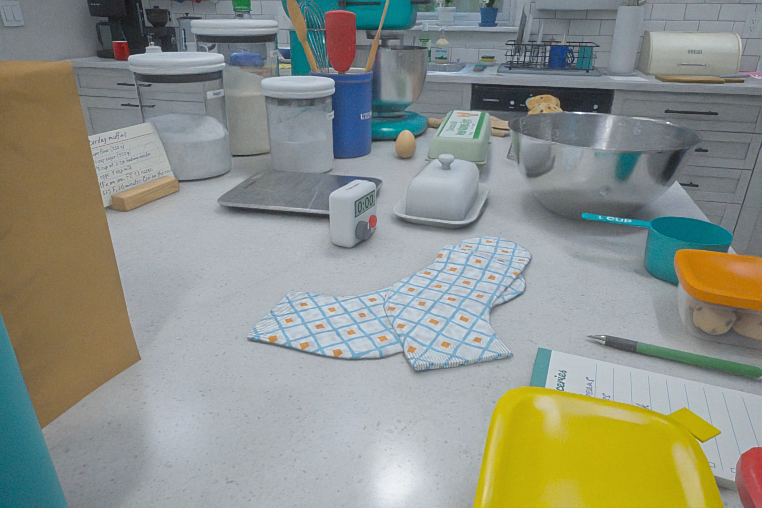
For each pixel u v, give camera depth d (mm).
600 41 2718
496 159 1052
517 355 457
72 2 2920
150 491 325
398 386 418
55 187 357
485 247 649
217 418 384
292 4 964
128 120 2950
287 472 340
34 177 344
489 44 2855
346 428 376
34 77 330
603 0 2553
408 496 324
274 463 346
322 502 319
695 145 665
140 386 415
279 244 666
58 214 363
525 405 299
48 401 377
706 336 486
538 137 862
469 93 2412
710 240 603
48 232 359
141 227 713
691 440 273
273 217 751
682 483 252
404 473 340
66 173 360
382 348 455
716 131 2220
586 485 250
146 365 439
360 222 649
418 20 2980
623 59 2381
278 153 921
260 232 701
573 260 631
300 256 634
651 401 393
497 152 1103
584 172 672
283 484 331
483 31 2837
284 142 905
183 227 714
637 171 657
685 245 552
